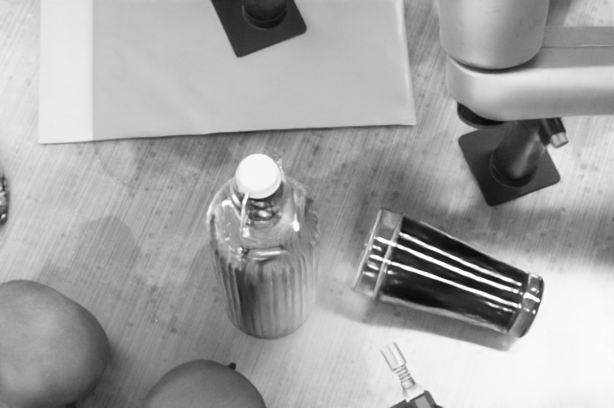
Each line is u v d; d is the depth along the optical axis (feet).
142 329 3.417
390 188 3.566
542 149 3.326
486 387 3.367
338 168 3.586
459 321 3.431
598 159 3.601
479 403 3.352
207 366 3.148
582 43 2.782
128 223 3.524
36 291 3.230
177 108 3.627
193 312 3.435
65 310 3.196
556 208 3.548
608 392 3.365
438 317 3.434
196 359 3.389
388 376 3.376
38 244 3.500
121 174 3.575
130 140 3.612
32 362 3.103
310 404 3.348
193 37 3.705
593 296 3.458
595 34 2.805
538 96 2.737
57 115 3.636
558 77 2.716
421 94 3.670
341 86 3.647
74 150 3.600
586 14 3.766
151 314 3.432
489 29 2.606
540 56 2.753
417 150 3.607
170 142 3.611
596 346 3.409
